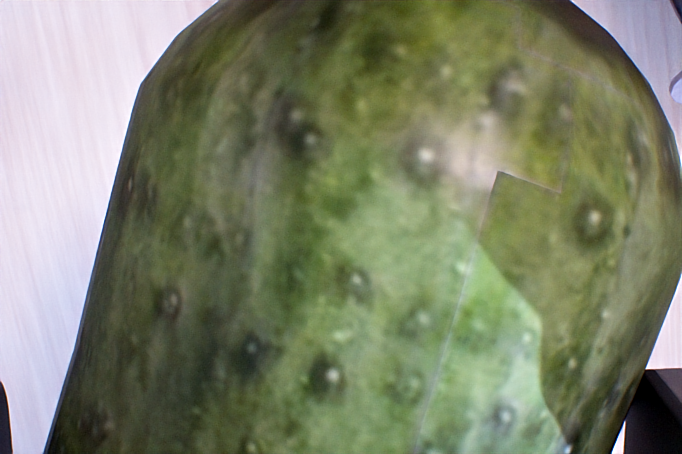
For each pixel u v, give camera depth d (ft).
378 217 0.321
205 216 0.339
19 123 0.592
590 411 0.354
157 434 0.342
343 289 0.324
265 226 0.330
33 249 0.612
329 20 0.341
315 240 0.325
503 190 0.321
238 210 0.335
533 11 0.352
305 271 0.326
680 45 0.674
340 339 0.325
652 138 0.355
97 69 0.594
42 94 0.590
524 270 0.324
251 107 0.334
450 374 0.325
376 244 0.322
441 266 0.321
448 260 0.321
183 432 0.339
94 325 0.372
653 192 0.347
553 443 0.346
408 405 0.324
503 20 0.343
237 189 0.335
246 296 0.332
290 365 0.328
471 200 0.320
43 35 0.582
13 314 0.620
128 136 0.385
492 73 0.330
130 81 0.600
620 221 0.334
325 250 0.324
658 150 0.356
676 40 0.672
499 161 0.321
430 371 0.324
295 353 0.327
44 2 0.577
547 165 0.325
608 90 0.346
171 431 0.340
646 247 0.344
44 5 0.578
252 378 0.331
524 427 0.336
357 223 0.322
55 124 0.597
